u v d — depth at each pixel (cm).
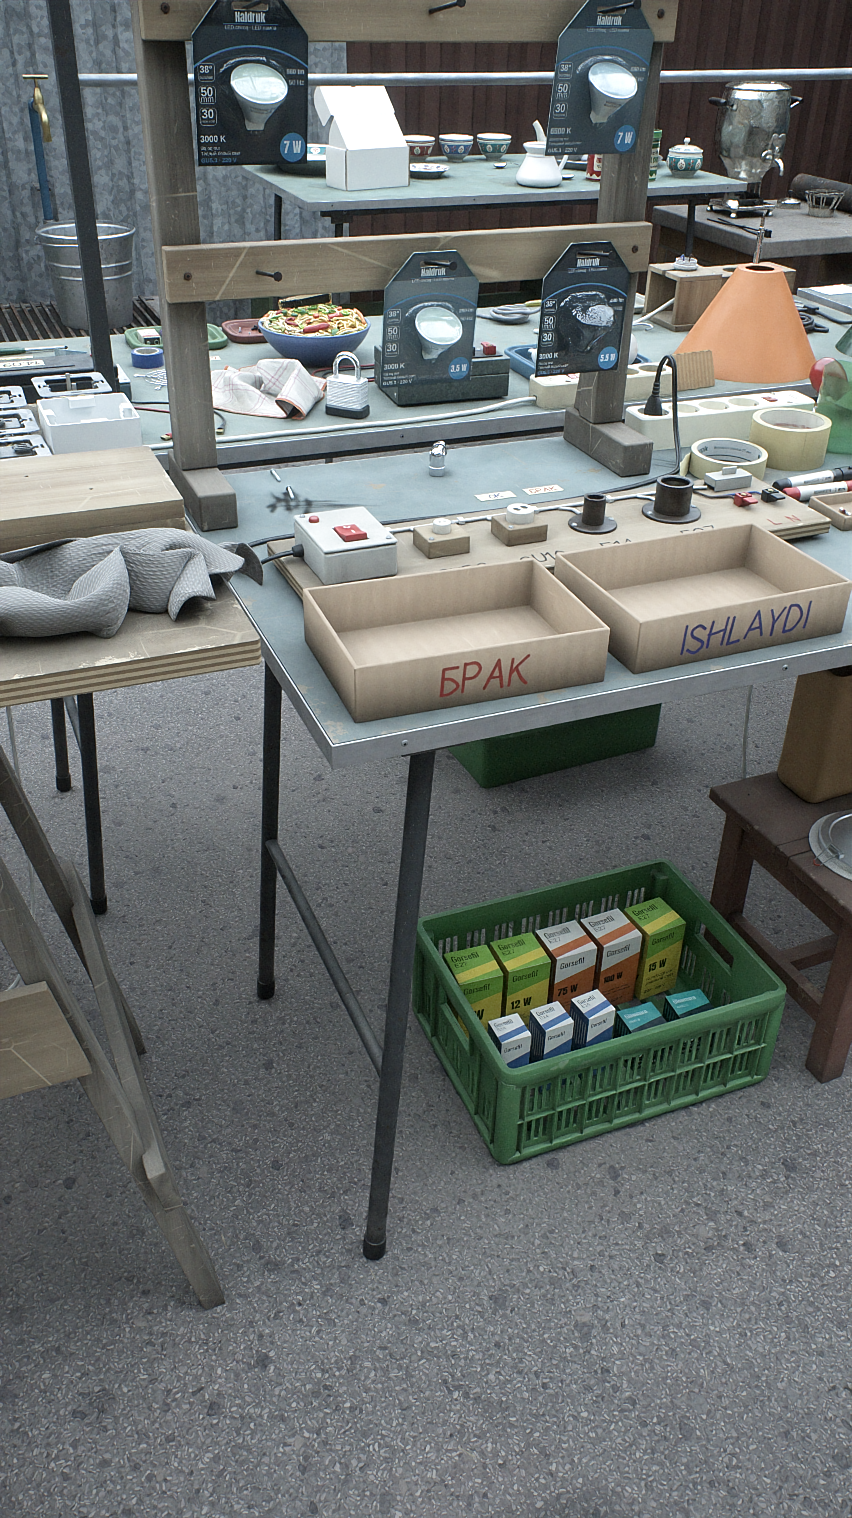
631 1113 157.5
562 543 122.6
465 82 138.1
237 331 196.1
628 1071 152.6
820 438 146.7
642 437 145.0
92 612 84.7
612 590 117.8
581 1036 160.4
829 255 437.4
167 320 123.7
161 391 169.1
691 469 146.1
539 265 133.6
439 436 161.3
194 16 109.5
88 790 179.1
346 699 98.1
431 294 128.5
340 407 161.0
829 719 160.6
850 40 470.7
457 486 141.4
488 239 129.9
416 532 120.1
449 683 98.1
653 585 119.0
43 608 82.7
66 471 106.2
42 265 402.3
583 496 138.5
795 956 171.7
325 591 106.4
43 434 118.7
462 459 149.1
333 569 112.1
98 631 86.5
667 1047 153.2
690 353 174.6
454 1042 161.3
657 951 172.6
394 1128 130.9
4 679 81.4
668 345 195.8
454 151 369.1
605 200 136.9
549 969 165.8
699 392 174.6
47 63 374.5
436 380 134.9
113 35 378.5
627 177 134.2
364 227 434.9
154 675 85.3
